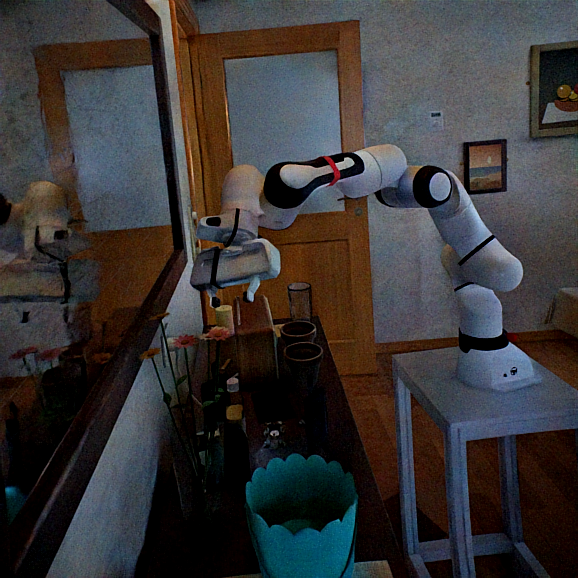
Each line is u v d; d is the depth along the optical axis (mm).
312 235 3048
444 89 3207
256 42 2874
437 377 1534
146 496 1049
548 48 3155
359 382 3108
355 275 3085
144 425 1073
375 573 890
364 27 3136
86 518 728
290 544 832
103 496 799
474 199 3321
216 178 2998
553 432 2546
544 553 1939
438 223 1404
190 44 2921
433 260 3379
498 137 3262
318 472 994
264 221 1162
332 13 3118
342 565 861
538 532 2014
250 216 1102
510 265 1347
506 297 3431
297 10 3110
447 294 3418
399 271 3385
